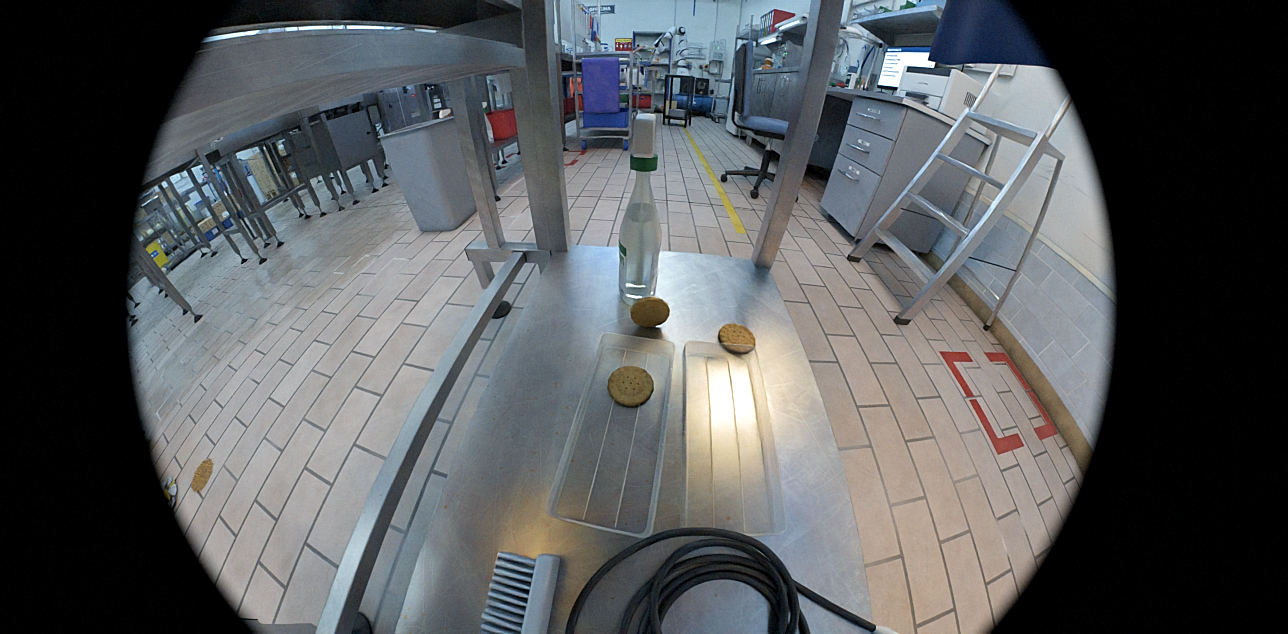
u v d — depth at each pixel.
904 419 0.532
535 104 0.354
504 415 0.288
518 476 0.240
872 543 0.345
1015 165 0.556
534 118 0.368
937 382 0.599
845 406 0.584
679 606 0.158
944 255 1.024
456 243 1.164
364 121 1.628
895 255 1.175
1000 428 0.440
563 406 0.300
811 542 0.184
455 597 0.151
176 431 0.325
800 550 0.180
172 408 0.369
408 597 0.142
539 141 0.393
